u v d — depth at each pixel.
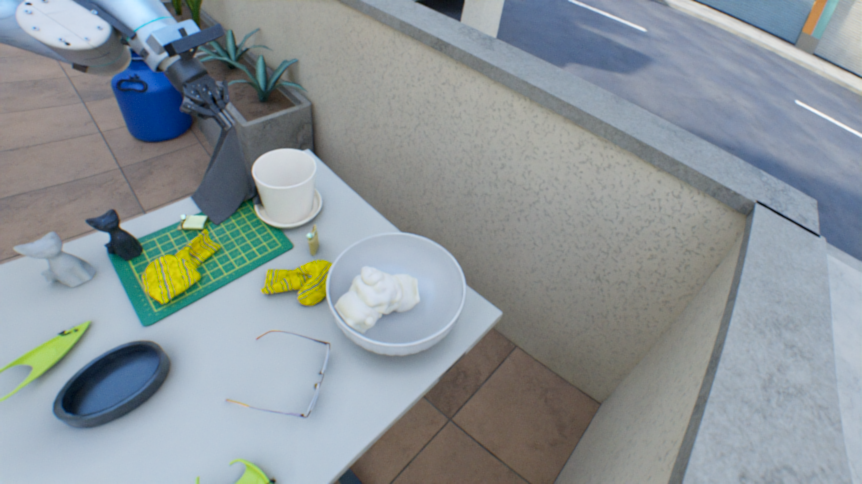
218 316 0.590
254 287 0.661
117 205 1.449
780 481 0.333
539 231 1.208
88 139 1.702
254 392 0.513
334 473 0.459
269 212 0.781
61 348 0.485
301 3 1.564
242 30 2.037
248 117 1.589
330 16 1.465
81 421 0.419
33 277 0.557
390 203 1.637
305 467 0.455
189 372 0.506
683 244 0.952
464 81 1.177
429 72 1.247
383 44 1.332
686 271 0.971
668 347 0.895
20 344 0.487
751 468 0.339
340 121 1.659
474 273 1.469
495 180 1.240
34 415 0.435
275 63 1.883
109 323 0.529
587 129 1.001
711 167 0.889
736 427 0.376
